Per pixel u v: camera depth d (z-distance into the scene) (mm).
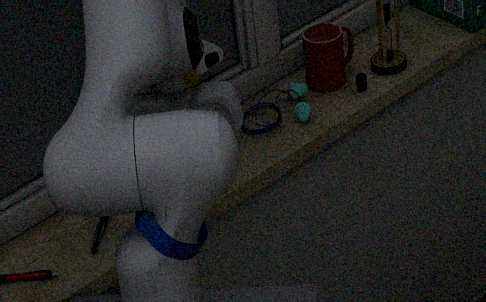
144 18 1549
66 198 1561
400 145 2534
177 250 1597
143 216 1594
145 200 1563
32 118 2127
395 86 2413
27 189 2142
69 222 2160
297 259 2408
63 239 2118
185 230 1588
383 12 2400
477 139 2723
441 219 2711
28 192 2145
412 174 2590
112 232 2118
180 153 1541
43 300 1982
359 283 2567
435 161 2635
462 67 2611
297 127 2327
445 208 2710
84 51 2165
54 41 2115
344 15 2574
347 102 2381
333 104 2381
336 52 2392
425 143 2592
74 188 1552
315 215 2408
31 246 2113
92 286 2015
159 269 1606
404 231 2626
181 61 2002
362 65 2496
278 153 2260
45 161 1575
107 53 1547
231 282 2295
